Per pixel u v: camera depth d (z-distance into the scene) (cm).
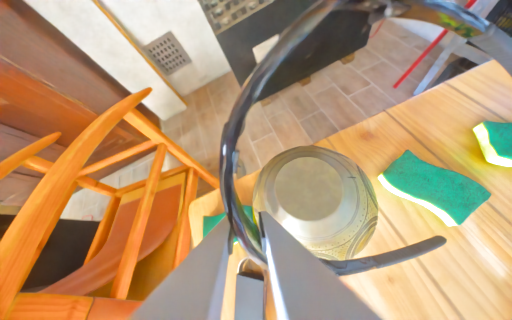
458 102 31.7
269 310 27.5
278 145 126.4
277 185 20.5
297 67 127.0
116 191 83.1
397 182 27.2
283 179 20.6
